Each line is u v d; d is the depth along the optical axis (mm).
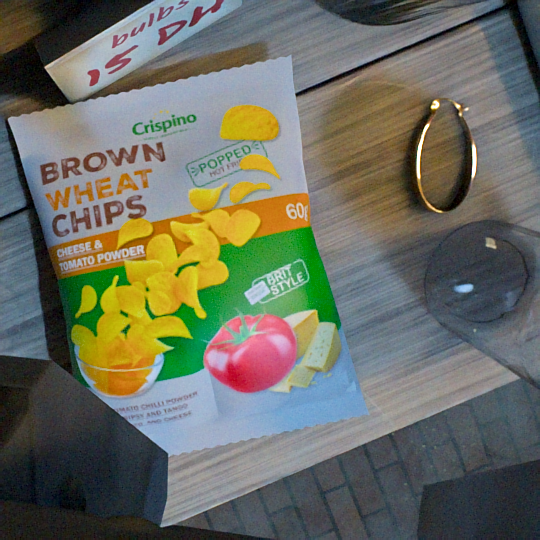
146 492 117
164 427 271
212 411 272
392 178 303
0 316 300
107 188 263
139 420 266
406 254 310
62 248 266
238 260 253
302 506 1282
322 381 266
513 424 1286
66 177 268
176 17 256
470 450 1288
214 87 274
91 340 260
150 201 259
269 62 273
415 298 314
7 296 299
